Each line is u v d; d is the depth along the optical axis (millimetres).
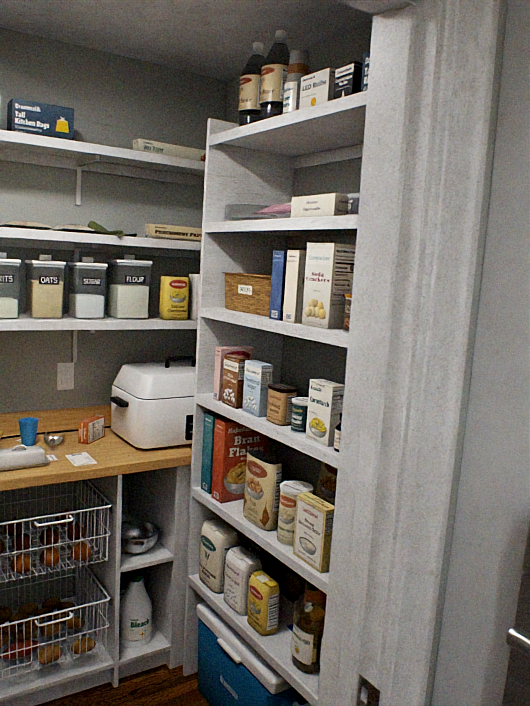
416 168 858
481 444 955
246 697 2016
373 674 958
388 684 955
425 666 979
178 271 2736
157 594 2518
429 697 1048
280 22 2021
